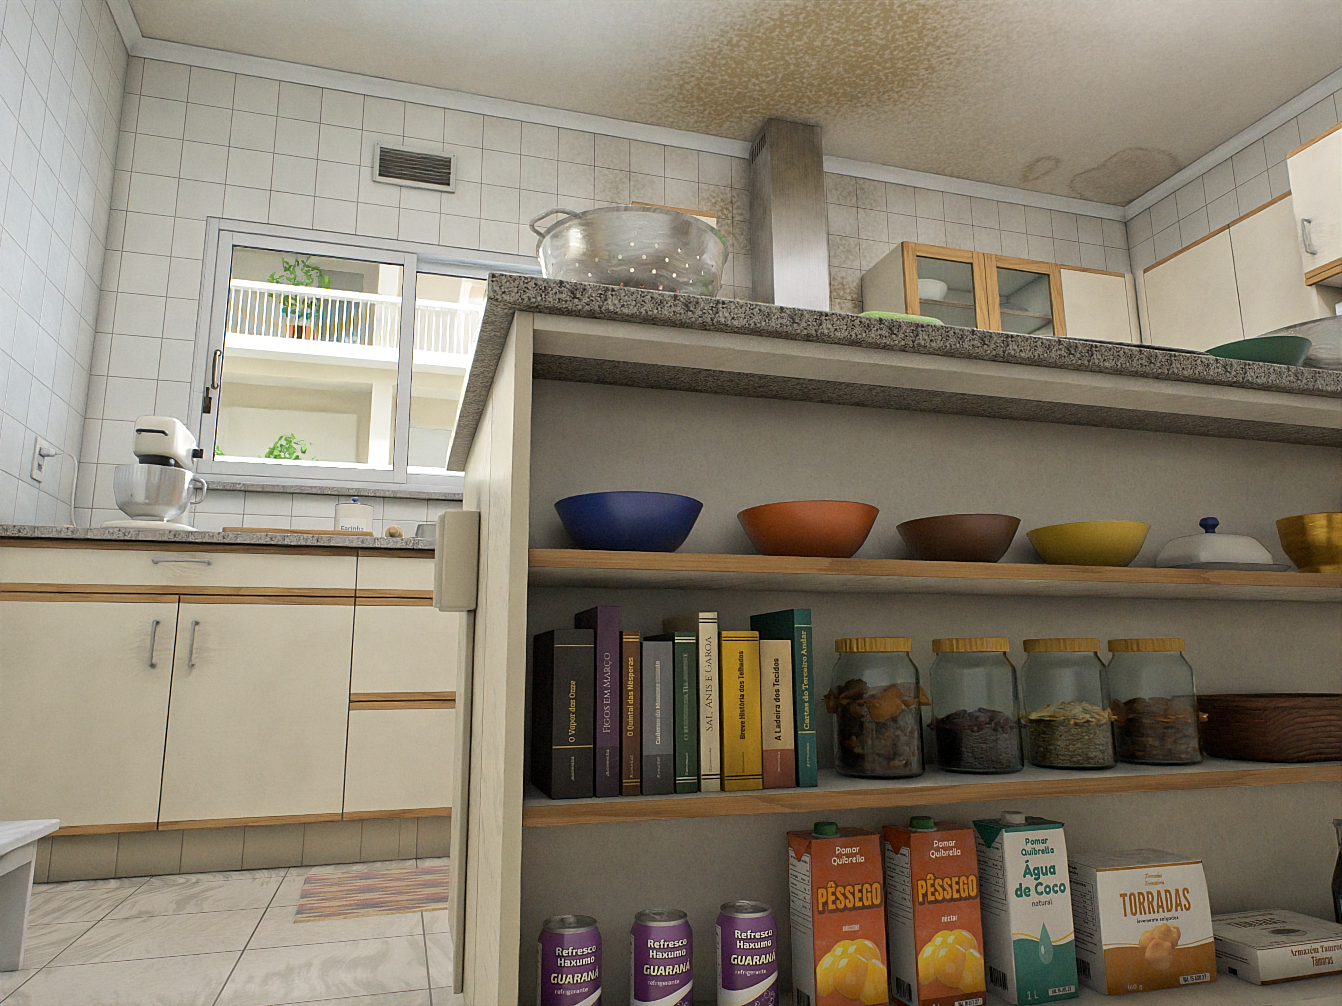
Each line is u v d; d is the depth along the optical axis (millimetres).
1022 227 4254
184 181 3174
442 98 3498
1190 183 4090
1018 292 4048
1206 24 3163
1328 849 1329
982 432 1287
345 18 3099
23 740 2247
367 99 3427
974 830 1038
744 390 1162
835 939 960
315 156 3327
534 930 990
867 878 986
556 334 916
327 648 2491
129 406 2987
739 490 1160
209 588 2433
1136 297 3941
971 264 3698
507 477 898
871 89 3501
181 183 3169
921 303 3619
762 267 3658
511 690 828
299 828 2450
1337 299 2939
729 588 1106
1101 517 1321
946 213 4138
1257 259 3360
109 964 1616
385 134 3422
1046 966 1021
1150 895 1071
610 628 911
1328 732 1150
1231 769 1076
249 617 2449
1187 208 4100
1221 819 1283
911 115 3667
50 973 1569
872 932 976
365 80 3406
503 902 793
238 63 3289
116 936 1790
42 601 2316
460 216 3449
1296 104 3587
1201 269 3597
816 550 1014
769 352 974
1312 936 1116
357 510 2969
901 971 1004
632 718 900
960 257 3675
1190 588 1160
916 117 3681
